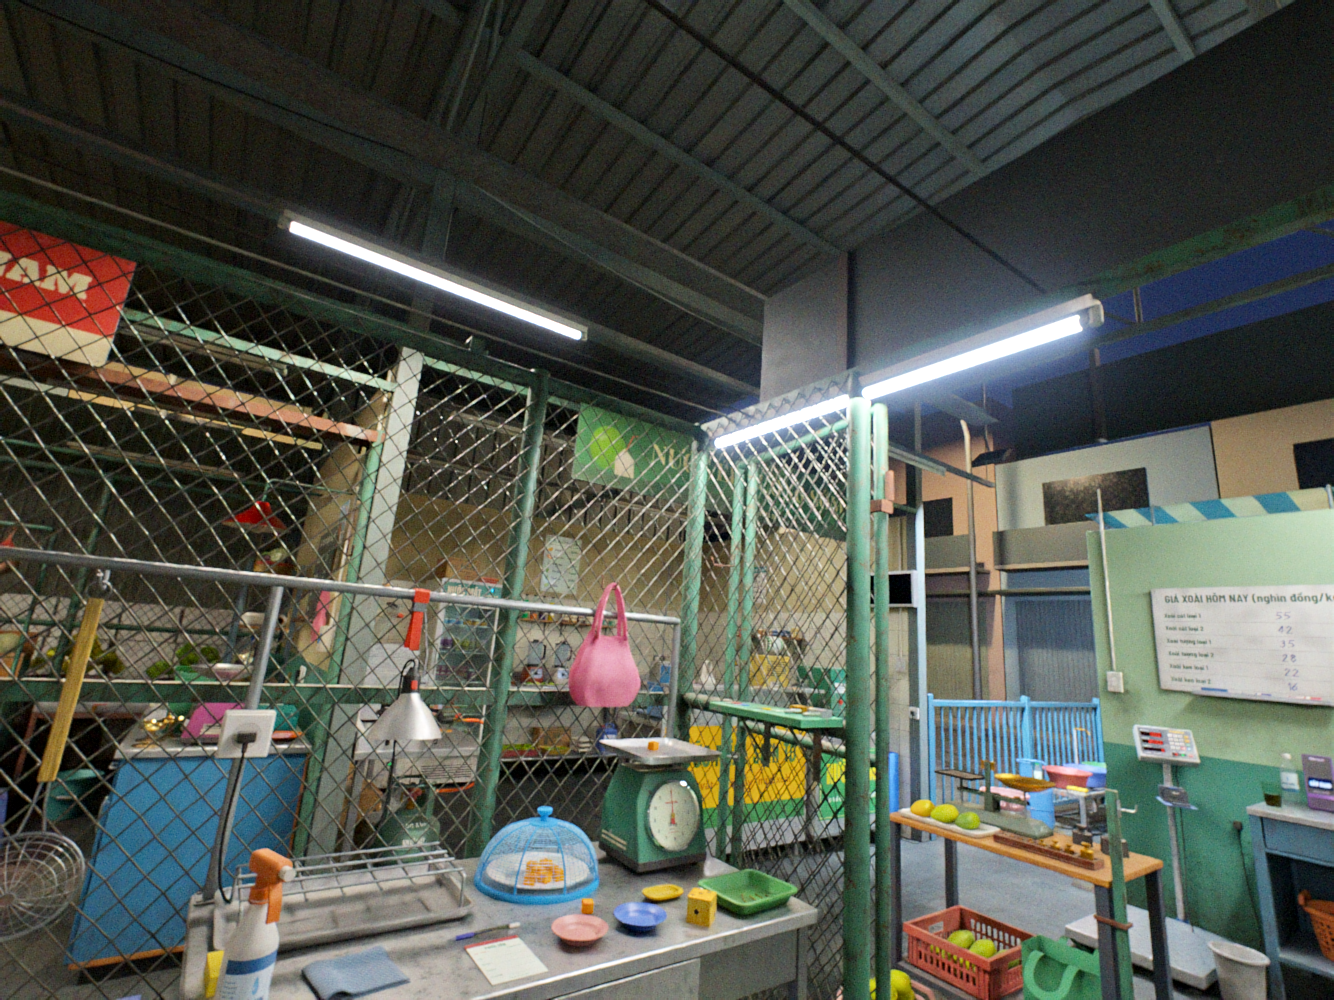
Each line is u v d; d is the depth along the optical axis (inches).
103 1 81.49
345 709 104.19
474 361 71.26
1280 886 116.91
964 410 191.63
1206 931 126.95
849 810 57.65
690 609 83.40
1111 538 161.23
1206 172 46.68
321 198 197.16
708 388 314.63
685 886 58.95
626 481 141.94
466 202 131.41
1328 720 124.07
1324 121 41.65
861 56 149.81
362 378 113.09
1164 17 134.66
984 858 177.05
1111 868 74.87
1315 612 127.94
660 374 301.25
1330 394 140.57
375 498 111.78
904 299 67.48
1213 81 47.47
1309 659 127.32
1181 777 140.60
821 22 141.57
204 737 100.45
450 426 255.01
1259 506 149.22
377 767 196.33
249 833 100.49
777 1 141.13
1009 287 57.81
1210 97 47.43
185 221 208.65
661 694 79.25
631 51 151.43
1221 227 43.28
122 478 190.46
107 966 89.13
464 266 227.52
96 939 88.61
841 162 183.07
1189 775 139.55
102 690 48.90
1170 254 45.51
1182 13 137.29
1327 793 116.45
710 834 150.44
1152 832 142.84
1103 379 179.84
